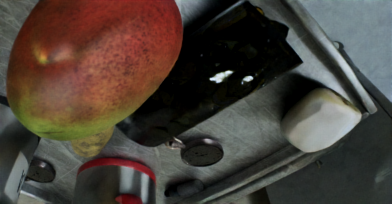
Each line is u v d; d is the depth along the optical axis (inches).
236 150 14.63
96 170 13.43
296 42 10.41
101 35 5.08
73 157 13.96
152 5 5.66
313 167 34.82
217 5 9.14
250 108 12.63
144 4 5.54
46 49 4.73
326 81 11.92
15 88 4.81
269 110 12.83
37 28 4.89
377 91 34.01
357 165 30.39
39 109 4.88
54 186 15.84
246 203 38.75
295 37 10.25
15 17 8.42
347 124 10.38
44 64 4.81
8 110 10.38
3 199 8.13
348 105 10.27
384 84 57.71
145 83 6.25
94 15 5.12
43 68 4.80
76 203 12.14
